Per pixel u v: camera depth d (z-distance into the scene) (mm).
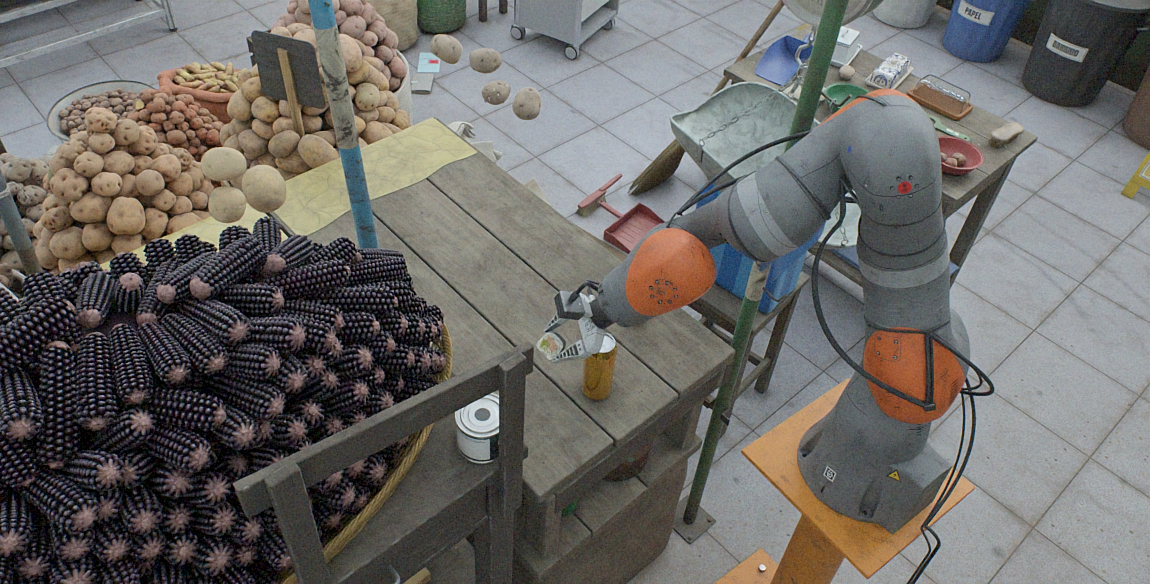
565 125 4189
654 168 3693
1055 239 3729
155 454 1056
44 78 4300
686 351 1982
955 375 1418
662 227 1504
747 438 2932
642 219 3712
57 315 1035
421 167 2423
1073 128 4343
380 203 2310
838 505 1682
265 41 2384
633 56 4669
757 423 2978
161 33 4646
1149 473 2894
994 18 4567
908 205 1220
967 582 2592
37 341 1022
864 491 1648
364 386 1247
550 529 1871
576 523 2023
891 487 1625
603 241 3602
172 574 1093
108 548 1005
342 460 1115
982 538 2698
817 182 1321
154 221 2318
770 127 2262
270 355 1099
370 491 1357
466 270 2142
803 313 3358
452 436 1472
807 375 3138
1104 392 3135
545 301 2077
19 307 1094
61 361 1031
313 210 2276
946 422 3012
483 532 1614
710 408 2889
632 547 2355
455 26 4739
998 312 3403
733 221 1348
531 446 1784
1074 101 4453
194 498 1095
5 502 985
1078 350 3276
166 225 2354
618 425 1829
